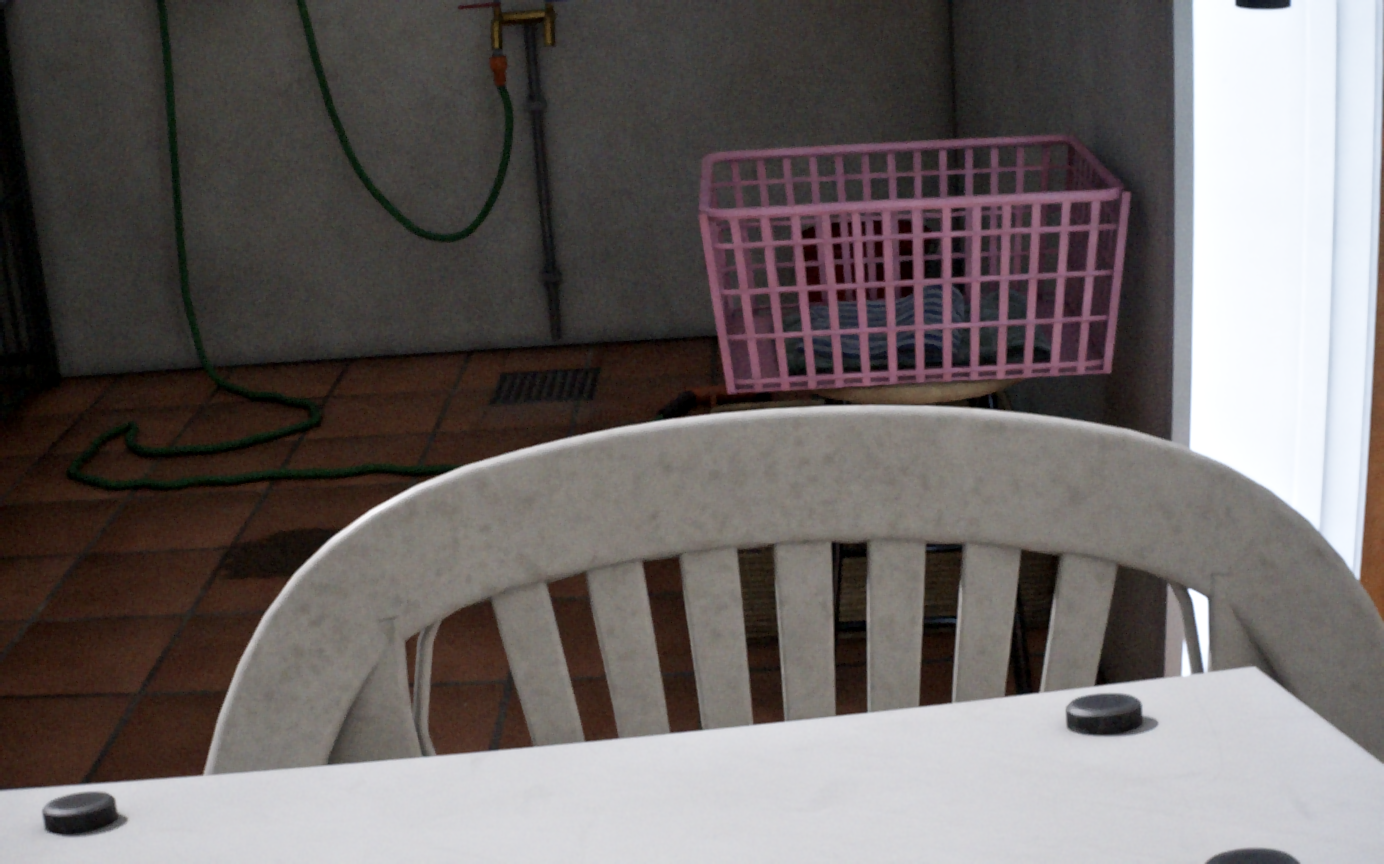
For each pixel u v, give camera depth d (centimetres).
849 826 12.5
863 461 76.1
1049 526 75.5
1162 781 12.6
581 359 369.7
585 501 76.5
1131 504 74.8
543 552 76.7
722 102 361.4
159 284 378.3
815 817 12.8
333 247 374.3
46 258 377.2
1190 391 179.9
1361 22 166.7
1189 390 179.9
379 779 14.8
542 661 77.8
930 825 12.3
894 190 216.9
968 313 211.5
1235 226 174.1
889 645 77.6
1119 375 207.6
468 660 244.8
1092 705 14.1
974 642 77.1
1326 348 176.6
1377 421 194.2
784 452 76.2
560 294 376.0
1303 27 167.2
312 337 381.0
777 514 76.6
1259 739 13.3
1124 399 205.5
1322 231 172.6
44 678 247.3
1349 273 175.1
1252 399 179.9
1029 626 241.1
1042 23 244.5
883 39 355.9
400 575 76.3
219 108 365.3
